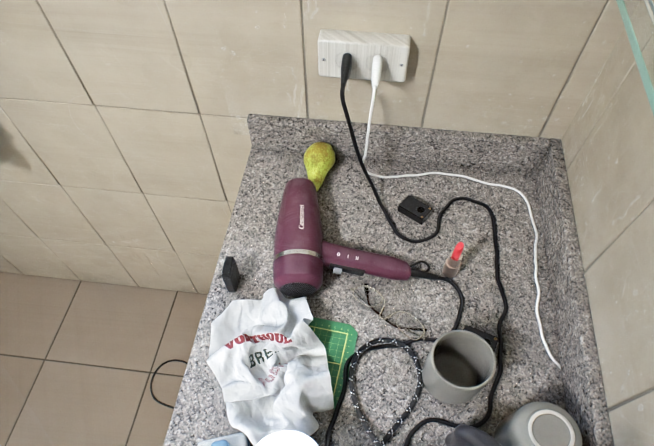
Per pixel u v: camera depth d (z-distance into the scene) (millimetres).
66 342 1642
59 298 1731
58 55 885
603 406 645
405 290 831
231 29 794
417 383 739
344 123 932
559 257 804
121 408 1523
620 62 714
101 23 815
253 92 904
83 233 1456
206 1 757
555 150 892
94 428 1491
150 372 1587
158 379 1572
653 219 589
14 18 827
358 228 901
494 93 840
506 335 786
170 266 1576
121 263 1602
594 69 777
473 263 859
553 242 837
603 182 726
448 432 706
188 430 709
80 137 1076
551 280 828
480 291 829
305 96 897
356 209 924
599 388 657
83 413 1516
